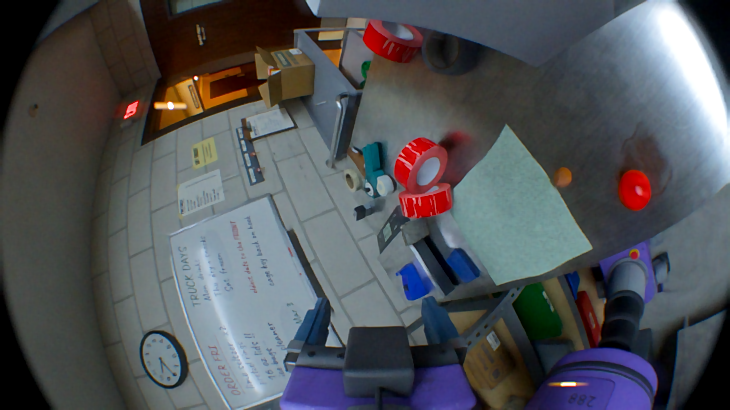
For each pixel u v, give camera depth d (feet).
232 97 15.623
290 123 4.033
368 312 2.919
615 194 0.613
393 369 0.248
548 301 2.178
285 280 2.807
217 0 3.264
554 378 0.862
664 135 0.271
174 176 3.025
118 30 1.703
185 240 2.617
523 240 1.244
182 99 11.104
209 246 2.702
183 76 4.571
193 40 3.720
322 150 4.015
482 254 1.632
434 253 2.239
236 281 2.611
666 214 0.337
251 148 3.656
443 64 1.225
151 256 2.350
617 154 0.550
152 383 1.465
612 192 0.627
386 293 3.107
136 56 2.846
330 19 5.601
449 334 0.437
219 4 3.250
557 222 0.982
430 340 0.516
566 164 0.836
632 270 1.133
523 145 1.035
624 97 0.410
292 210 3.342
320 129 4.059
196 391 1.721
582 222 0.831
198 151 3.363
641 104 0.338
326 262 3.109
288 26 5.166
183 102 11.357
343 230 3.397
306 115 4.369
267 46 5.463
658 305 1.121
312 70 3.280
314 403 0.238
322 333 0.536
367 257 3.294
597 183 0.698
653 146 0.348
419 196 1.521
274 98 3.256
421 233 2.110
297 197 3.461
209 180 3.182
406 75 1.599
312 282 2.933
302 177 3.650
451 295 2.213
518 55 0.603
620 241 0.620
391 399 0.249
